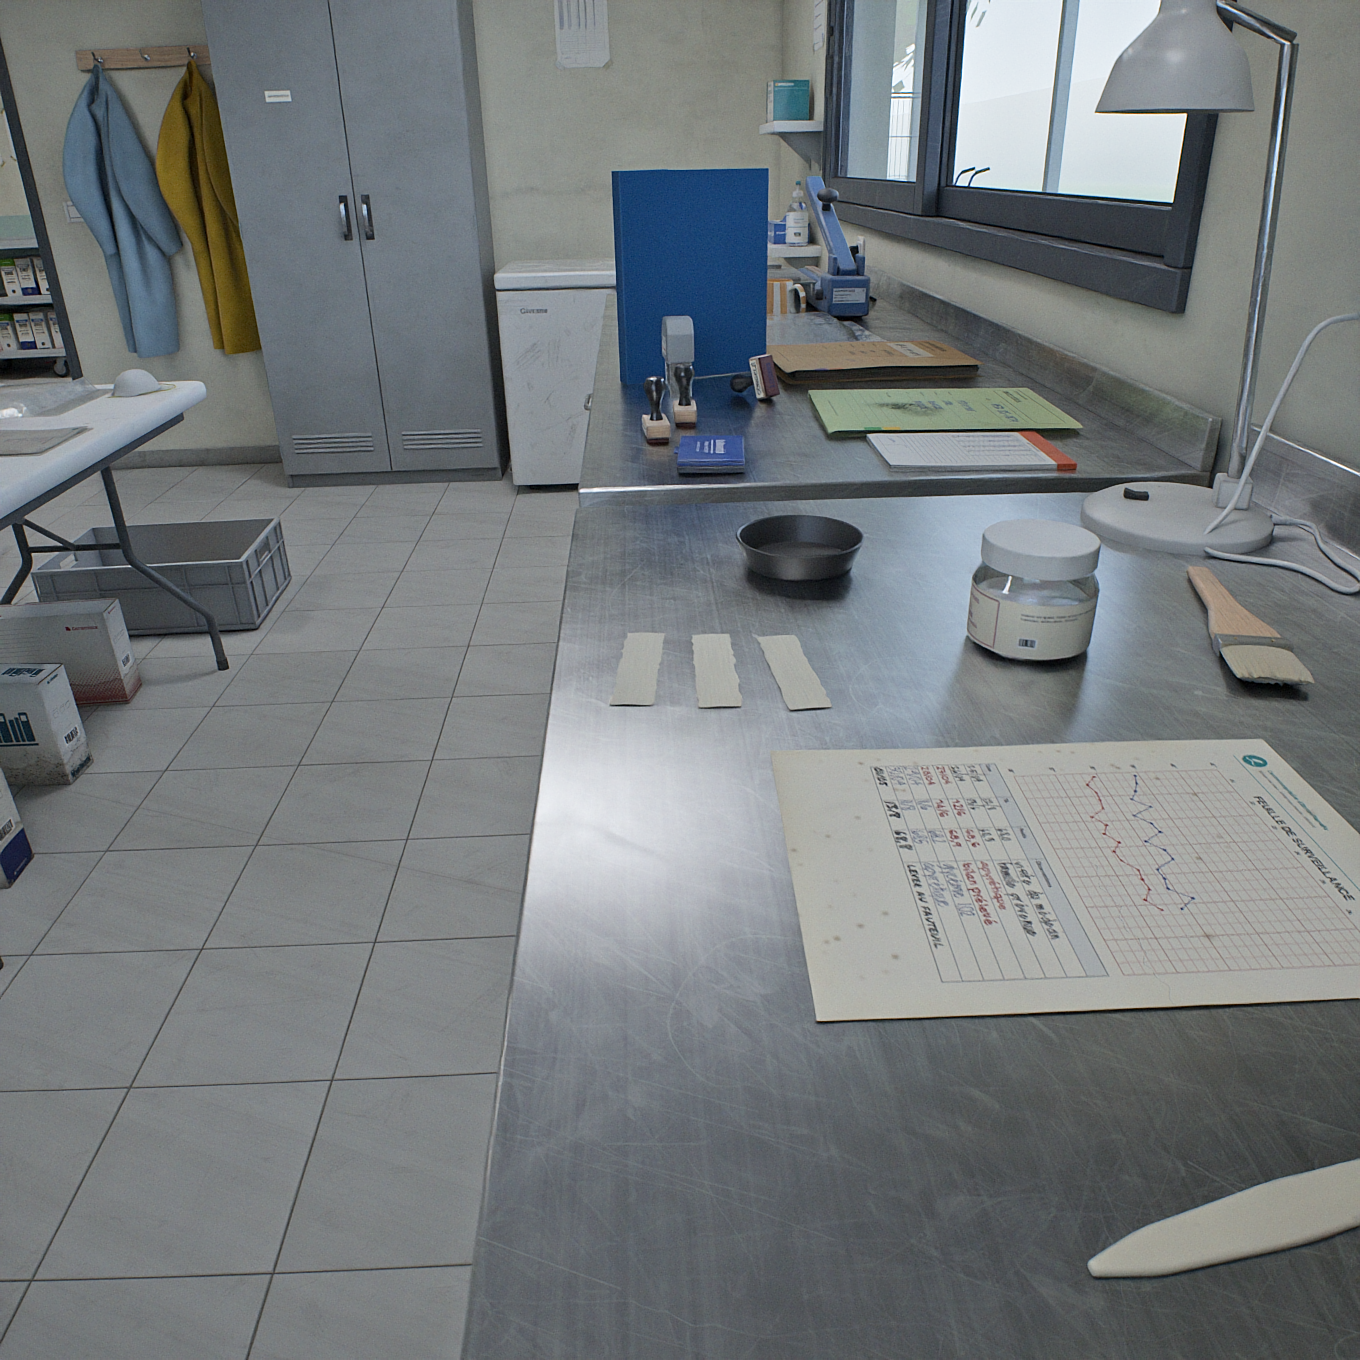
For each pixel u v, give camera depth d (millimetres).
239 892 1901
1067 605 699
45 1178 1351
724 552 907
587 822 542
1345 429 912
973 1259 322
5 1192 1331
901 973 436
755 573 861
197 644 2898
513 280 3764
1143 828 527
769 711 647
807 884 491
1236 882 486
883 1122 370
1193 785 562
